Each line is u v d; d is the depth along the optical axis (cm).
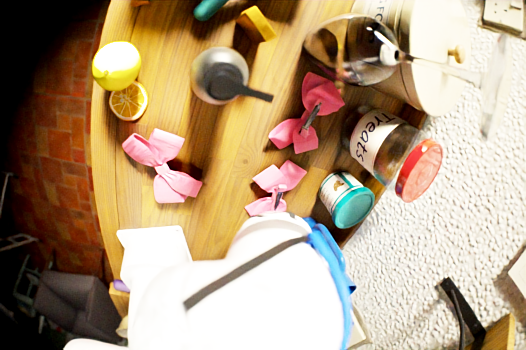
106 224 30.3
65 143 94.4
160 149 23.8
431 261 24.0
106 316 117.2
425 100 18.3
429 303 21.5
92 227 133.5
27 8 38.2
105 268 163.8
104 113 21.2
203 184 30.9
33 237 120.0
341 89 27.6
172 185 27.0
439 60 15.5
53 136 88.8
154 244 30.6
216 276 9.6
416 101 18.9
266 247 11.5
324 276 9.4
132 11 15.7
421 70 15.9
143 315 8.2
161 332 7.5
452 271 19.8
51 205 111.6
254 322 6.7
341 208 30.7
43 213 112.3
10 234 107.9
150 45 18.8
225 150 28.8
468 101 20.4
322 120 29.8
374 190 37.5
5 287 95.8
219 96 11.7
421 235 27.2
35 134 82.5
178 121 24.8
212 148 28.1
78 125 92.4
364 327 31.4
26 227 112.0
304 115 27.2
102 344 14.7
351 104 29.4
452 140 23.8
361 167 37.6
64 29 59.9
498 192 15.1
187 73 21.9
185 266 11.1
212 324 7.2
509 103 12.8
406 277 27.6
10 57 48.4
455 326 15.1
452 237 21.6
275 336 6.2
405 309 25.3
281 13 20.1
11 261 108.9
